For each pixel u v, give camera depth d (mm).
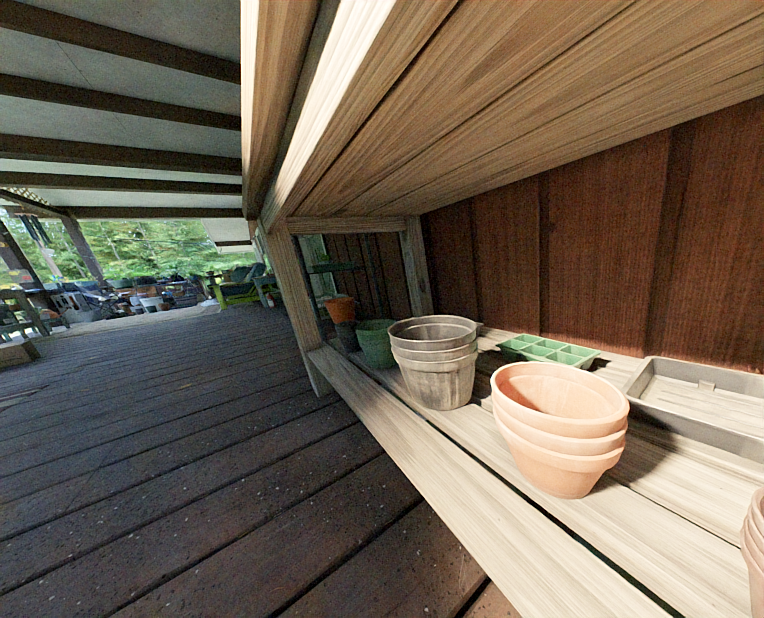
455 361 370
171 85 1666
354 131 304
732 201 386
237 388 989
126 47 1293
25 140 2009
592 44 210
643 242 483
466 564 351
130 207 5612
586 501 249
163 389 1060
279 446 631
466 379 400
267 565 377
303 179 304
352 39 137
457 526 240
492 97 267
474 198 776
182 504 499
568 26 189
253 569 374
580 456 210
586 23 188
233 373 1150
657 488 254
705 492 245
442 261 971
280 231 705
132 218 5745
